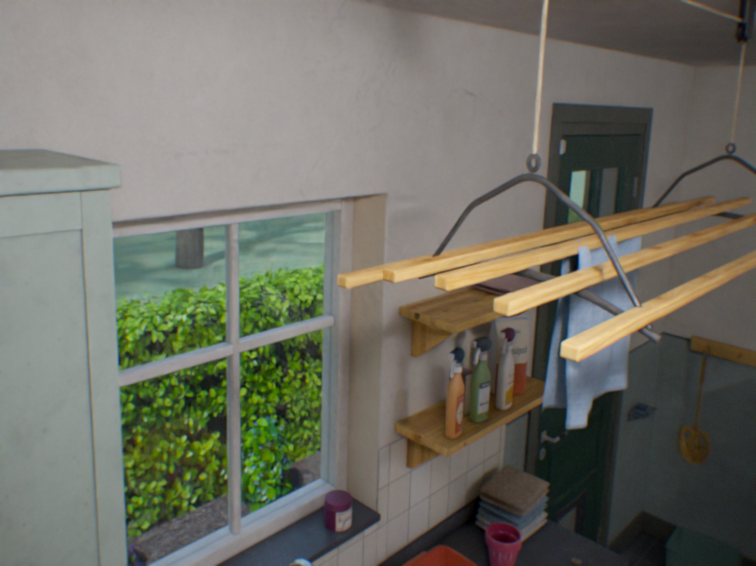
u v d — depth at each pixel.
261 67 1.823
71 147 1.486
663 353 4.542
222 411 4.905
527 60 2.789
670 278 4.451
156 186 1.650
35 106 1.418
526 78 2.805
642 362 4.330
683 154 4.299
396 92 2.233
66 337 1.196
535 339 3.194
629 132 3.642
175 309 4.629
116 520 1.316
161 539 4.414
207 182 1.754
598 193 3.476
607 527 4.274
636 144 3.735
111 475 1.293
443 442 2.368
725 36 2.556
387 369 2.421
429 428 2.465
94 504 1.285
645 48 3.178
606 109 3.361
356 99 2.103
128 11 1.533
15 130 1.397
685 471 4.532
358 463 2.541
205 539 2.225
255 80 1.815
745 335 4.172
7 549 1.176
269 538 2.319
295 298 5.195
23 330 1.140
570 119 3.104
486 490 2.870
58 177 1.121
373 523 2.458
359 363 2.471
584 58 3.146
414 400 2.570
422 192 2.414
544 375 3.340
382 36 2.145
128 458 4.323
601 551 2.802
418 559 2.431
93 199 1.186
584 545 2.836
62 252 1.168
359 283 1.031
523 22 2.396
